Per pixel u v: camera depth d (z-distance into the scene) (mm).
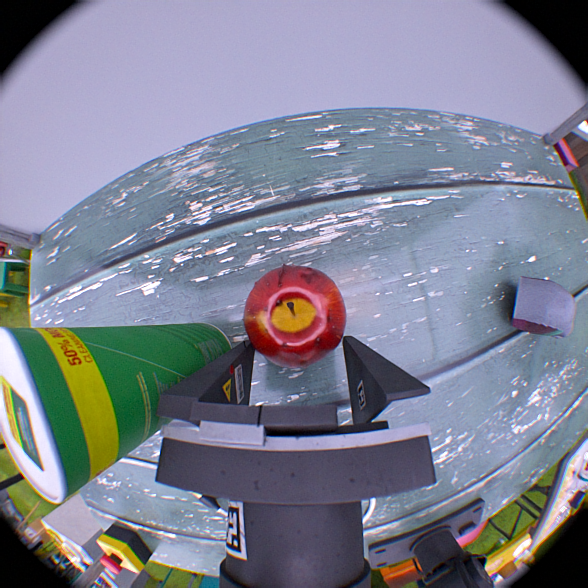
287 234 213
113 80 104
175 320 212
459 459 177
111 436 53
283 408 68
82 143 152
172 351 112
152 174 232
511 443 170
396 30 104
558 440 155
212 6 72
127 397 66
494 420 178
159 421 86
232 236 216
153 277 218
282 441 64
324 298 140
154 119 174
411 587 629
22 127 78
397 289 202
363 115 223
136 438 68
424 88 180
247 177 222
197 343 145
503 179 205
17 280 1066
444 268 201
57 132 117
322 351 141
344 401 195
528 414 172
